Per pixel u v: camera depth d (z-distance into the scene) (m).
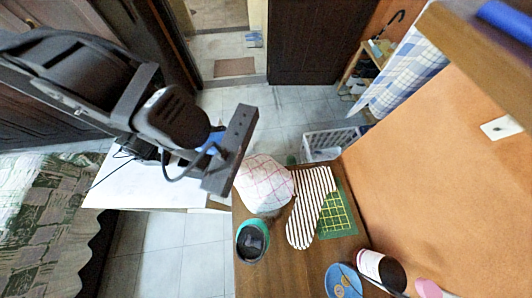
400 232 0.391
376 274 0.357
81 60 0.157
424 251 0.336
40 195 0.803
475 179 0.244
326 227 0.495
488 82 0.098
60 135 1.503
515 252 0.213
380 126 0.413
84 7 0.714
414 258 0.361
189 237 1.231
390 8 1.398
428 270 0.333
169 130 0.162
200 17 2.799
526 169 0.196
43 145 1.609
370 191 0.480
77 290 0.866
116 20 0.846
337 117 1.754
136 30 0.997
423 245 0.337
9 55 0.152
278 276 0.442
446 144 0.275
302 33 1.423
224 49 2.355
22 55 0.153
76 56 0.158
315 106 1.830
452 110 0.262
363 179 0.506
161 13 1.226
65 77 0.148
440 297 0.268
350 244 0.476
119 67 0.177
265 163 0.373
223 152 0.169
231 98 1.900
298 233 0.487
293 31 1.409
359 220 0.506
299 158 1.530
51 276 0.803
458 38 0.110
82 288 0.948
